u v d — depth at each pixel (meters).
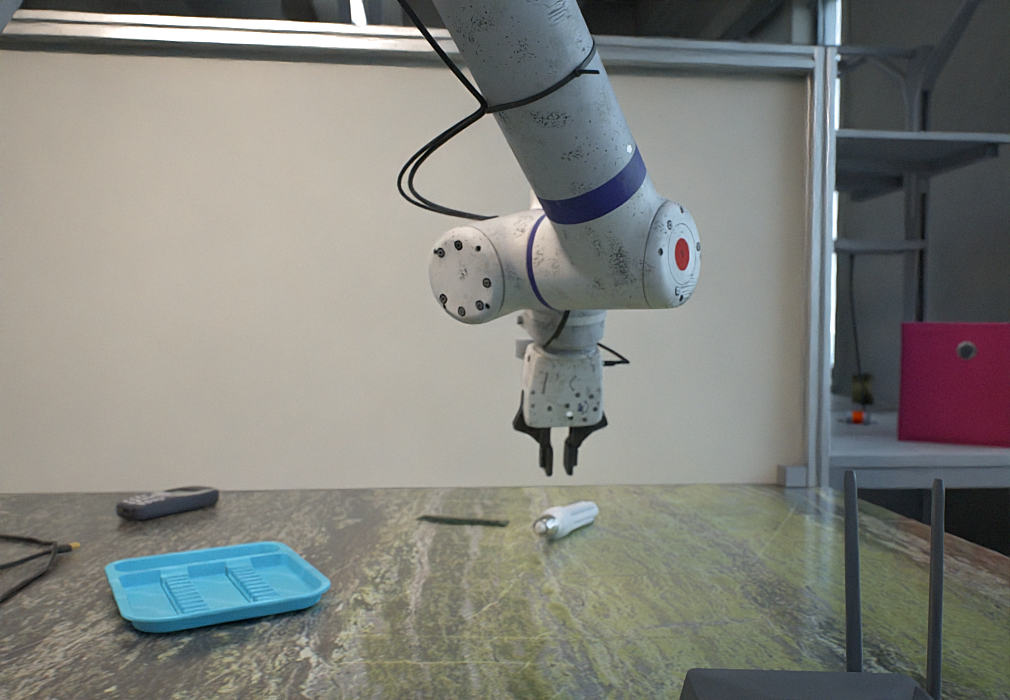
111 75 1.366
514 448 1.459
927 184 2.656
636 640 0.748
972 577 0.946
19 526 1.152
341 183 1.412
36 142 1.357
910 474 1.744
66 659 0.697
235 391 1.404
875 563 1.000
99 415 1.382
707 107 1.477
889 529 1.171
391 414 1.434
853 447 1.837
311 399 1.418
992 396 1.848
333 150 1.409
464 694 0.636
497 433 1.455
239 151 1.392
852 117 3.712
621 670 0.682
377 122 1.415
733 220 1.489
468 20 0.602
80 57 1.360
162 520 1.193
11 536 1.079
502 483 1.459
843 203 3.764
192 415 1.398
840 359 3.787
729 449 1.502
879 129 3.488
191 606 0.791
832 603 0.853
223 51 1.384
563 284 0.784
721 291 1.491
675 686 0.653
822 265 1.477
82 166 1.366
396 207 1.423
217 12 5.503
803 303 1.496
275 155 1.399
